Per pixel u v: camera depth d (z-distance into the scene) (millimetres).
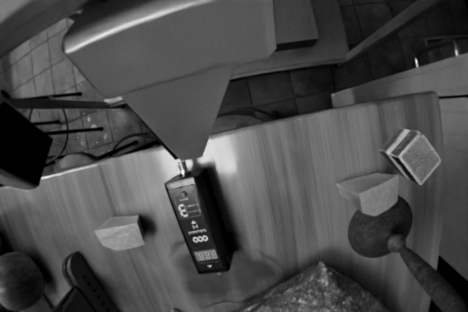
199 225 152
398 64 923
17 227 228
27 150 65
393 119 148
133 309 215
